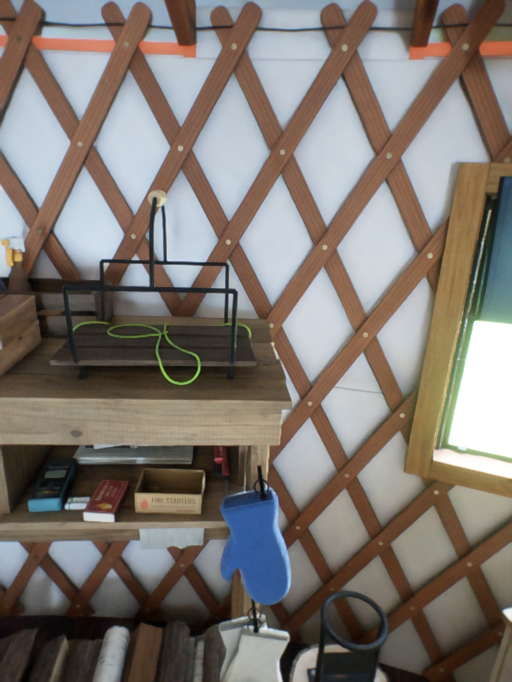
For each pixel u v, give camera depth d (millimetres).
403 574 1669
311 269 1388
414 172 1283
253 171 1362
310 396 1521
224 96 1308
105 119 1351
